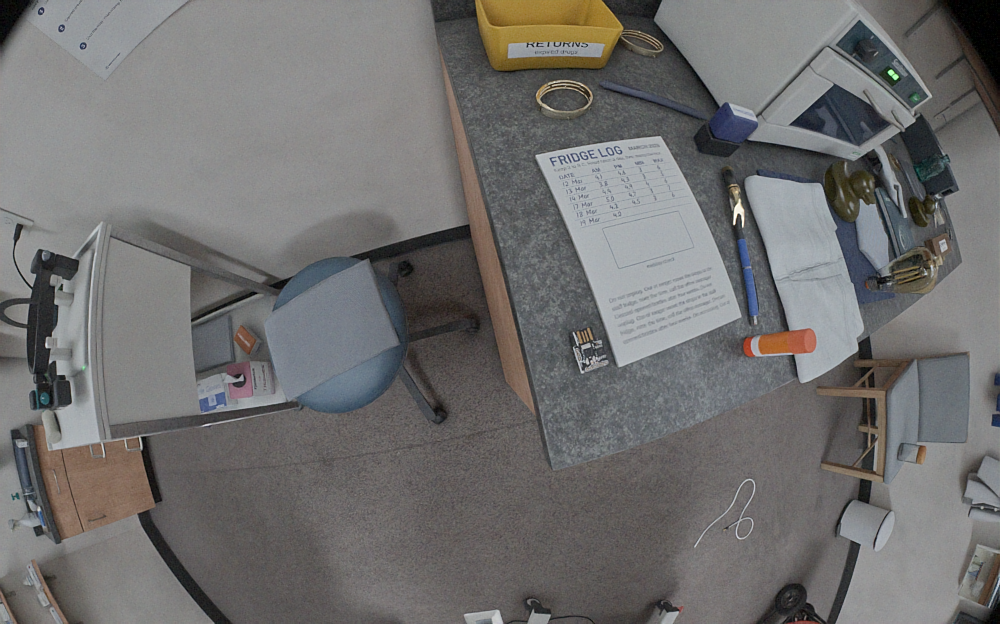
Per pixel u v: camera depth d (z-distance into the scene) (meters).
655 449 1.091
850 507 0.968
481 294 1.144
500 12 0.267
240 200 0.558
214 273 0.671
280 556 1.078
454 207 0.922
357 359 0.610
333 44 0.299
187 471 1.111
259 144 0.433
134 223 0.417
